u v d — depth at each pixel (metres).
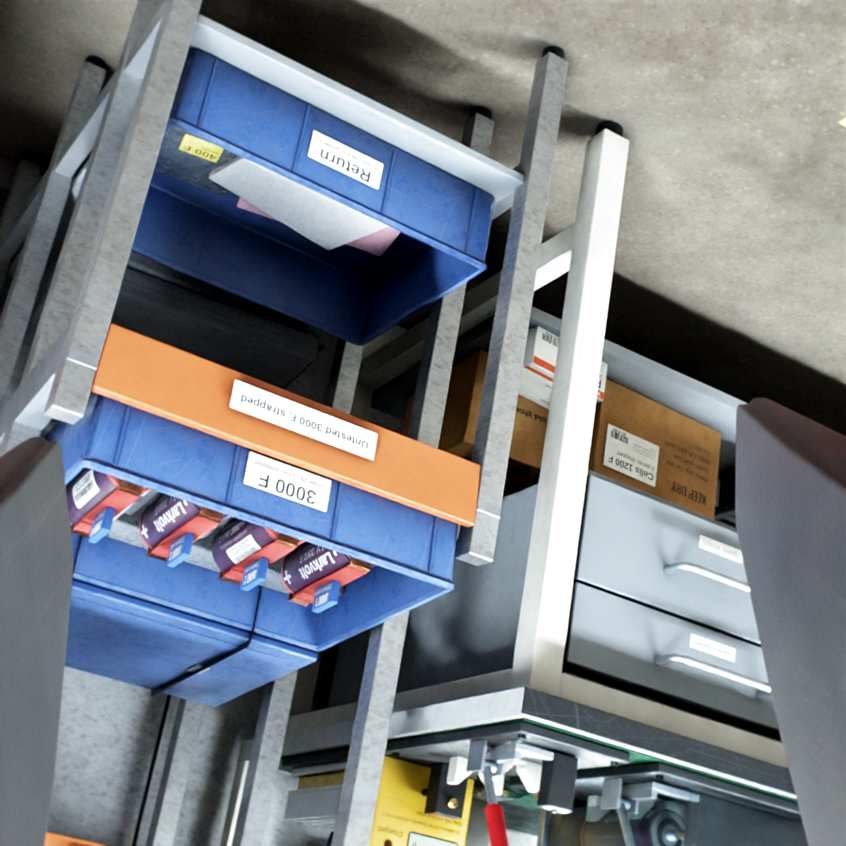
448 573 1.432
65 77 1.945
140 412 1.311
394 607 1.517
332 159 1.551
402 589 1.515
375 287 1.884
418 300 1.747
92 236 1.507
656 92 1.763
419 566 1.416
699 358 2.395
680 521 1.715
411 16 1.708
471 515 1.458
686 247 2.081
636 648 1.628
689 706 1.826
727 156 1.860
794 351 2.317
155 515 1.468
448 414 2.072
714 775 1.581
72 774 1.975
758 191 1.921
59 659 0.117
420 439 1.653
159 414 1.316
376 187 1.573
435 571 1.425
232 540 1.499
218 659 1.684
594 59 1.725
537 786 1.611
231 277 1.788
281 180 1.663
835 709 0.102
